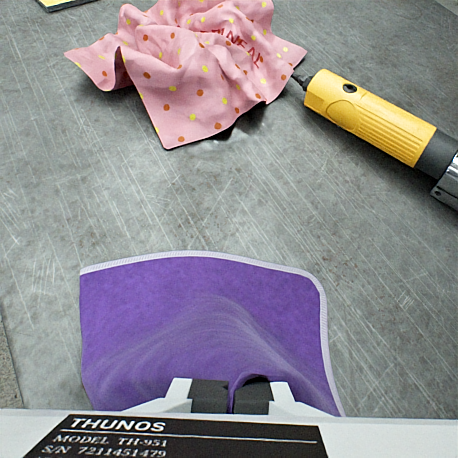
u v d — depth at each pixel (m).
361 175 0.325
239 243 0.263
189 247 0.254
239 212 0.279
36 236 0.241
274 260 0.260
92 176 0.276
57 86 0.327
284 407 0.086
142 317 0.212
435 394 0.223
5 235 0.238
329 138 0.347
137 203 0.269
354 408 0.211
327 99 0.334
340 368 0.223
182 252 0.250
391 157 0.346
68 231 0.247
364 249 0.278
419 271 0.274
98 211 0.259
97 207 0.261
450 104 0.417
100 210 0.260
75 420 0.054
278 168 0.313
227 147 0.318
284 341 0.218
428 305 0.259
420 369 0.231
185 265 0.244
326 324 0.236
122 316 0.213
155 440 0.050
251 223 0.275
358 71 0.425
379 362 0.229
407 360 0.233
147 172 0.287
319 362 0.212
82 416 0.055
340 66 0.425
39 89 0.321
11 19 0.374
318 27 0.472
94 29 0.388
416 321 0.250
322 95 0.335
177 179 0.288
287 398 0.092
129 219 0.260
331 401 0.178
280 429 0.056
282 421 0.059
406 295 0.260
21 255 0.232
